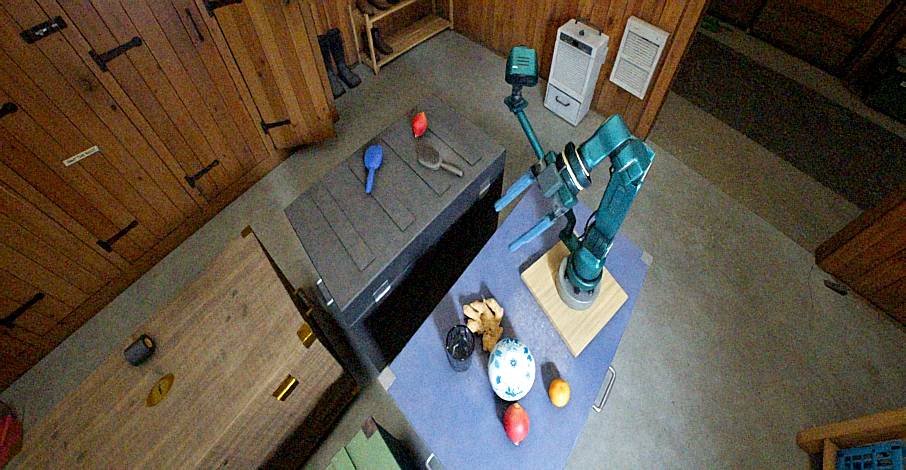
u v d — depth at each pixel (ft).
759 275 5.492
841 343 4.706
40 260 4.081
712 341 4.836
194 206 5.878
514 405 2.354
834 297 5.194
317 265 3.362
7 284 3.838
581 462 4.020
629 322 5.070
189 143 5.304
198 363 2.612
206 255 5.805
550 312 2.933
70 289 4.574
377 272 3.319
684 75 9.509
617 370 4.662
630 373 4.628
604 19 6.807
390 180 4.018
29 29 3.094
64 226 4.189
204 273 3.124
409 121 4.659
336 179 4.048
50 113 3.566
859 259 4.970
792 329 4.885
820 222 6.215
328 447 4.124
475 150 4.301
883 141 8.027
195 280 3.077
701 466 3.892
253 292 3.012
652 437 4.132
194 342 2.716
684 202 6.495
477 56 9.667
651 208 6.392
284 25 5.140
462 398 2.605
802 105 8.914
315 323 4.137
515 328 2.926
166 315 2.855
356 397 4.497
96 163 4.237
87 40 3.586
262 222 6.239
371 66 9.227
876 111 8.982
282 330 2.807
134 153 4.626
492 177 4.409
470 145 4.356
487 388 2.647
